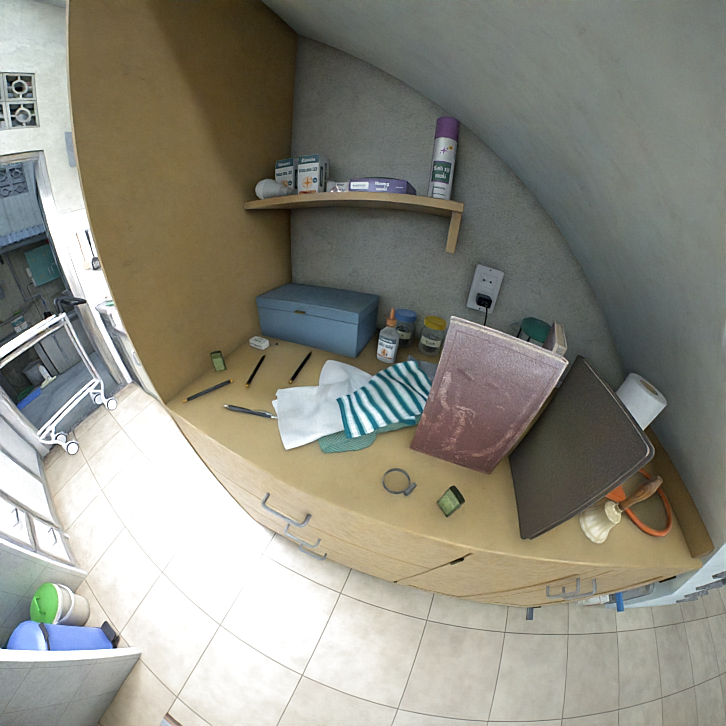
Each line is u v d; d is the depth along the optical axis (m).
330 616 0.660
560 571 0.253
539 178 0.273
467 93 0.191
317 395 0.462
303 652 0.527
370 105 0.331
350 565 0.745
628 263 0.202
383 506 0.312
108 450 1.029
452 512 0.285
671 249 0.102
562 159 0.174
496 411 0.282
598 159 0.117
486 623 0.611
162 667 0.319
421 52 0.144
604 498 0.292
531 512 0.261
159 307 0.342
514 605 0.598
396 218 0.524
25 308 1.036
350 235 0.595
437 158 0.337
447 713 0.327
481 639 0.558
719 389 0.095
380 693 0.413
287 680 0.426
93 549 0.556
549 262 0.432
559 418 0.258
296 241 0.657
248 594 0.677
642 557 0.179
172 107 0.152
